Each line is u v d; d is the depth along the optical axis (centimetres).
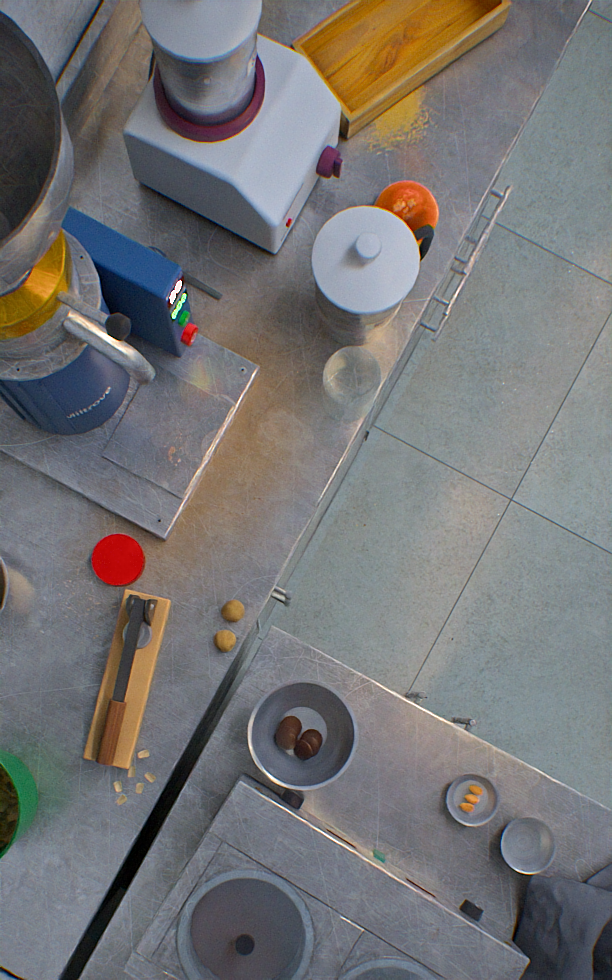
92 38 137.2
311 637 230.9
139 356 114.2
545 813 141.3
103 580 141.5
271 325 145.2
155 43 114.3
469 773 139.7
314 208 146.1
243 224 139.7
